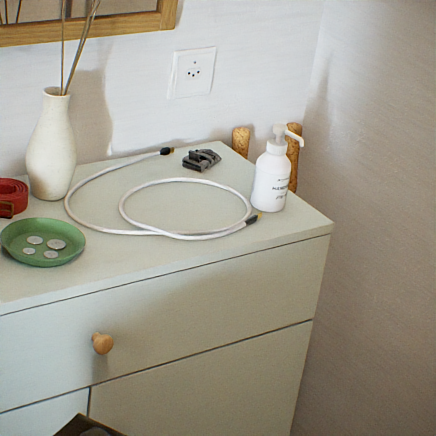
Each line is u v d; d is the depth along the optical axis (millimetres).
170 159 1950
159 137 1987
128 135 1944
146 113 1945
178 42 1916
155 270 1640
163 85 1939
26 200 1722
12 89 1766
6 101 1770
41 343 1576
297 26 2059
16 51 1739
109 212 1757
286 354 1915
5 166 1825
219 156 1962
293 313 1875
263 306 1821
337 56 2069
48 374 1611
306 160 2193
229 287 1752
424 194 1952
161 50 1902
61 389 1640
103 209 1763
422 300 2002
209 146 2018
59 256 1616
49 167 1721
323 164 2154
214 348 1804
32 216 1713
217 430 1899
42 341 1575
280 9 2016
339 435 2260
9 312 1515
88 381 1665
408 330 2045
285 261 1802
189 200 1828
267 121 2125
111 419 1732
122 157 1959
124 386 1715
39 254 1613
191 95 1976
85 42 1806
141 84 1910
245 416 1927
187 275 1685
